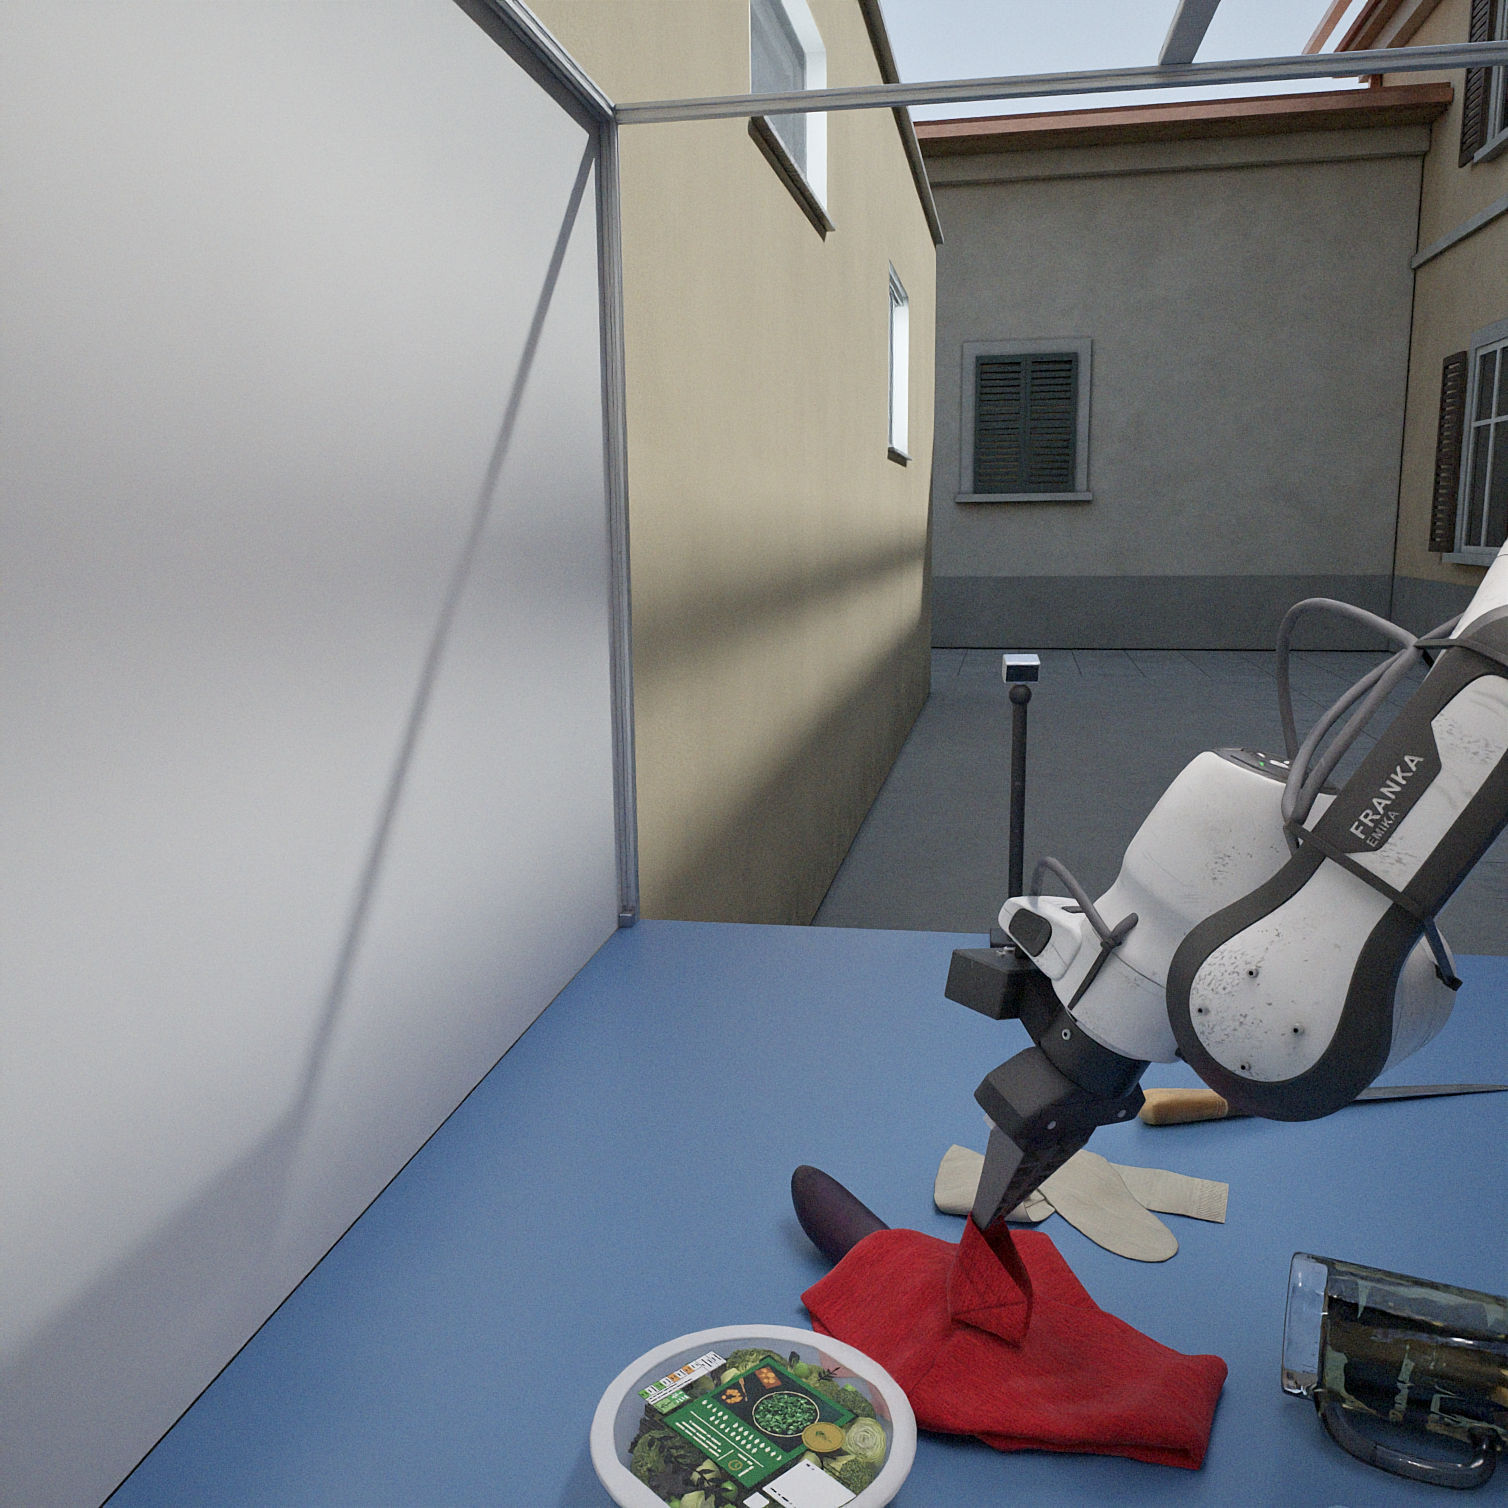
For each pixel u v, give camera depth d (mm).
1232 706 8817
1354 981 568
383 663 1040
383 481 1034
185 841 784
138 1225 746
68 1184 688
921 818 5607
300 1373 829
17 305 640
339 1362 840
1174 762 6822
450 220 1154
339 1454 756
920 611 8524
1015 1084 755
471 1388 813
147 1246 755
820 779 4263
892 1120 1170
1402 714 573
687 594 2485
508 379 1302
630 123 1594
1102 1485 725
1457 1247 956
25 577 648
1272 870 680
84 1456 704
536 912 1415
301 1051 924
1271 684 9974
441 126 1131
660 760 2323
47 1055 670
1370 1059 571
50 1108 673
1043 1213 1005
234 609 831
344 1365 837
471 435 1210
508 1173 1082
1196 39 1393
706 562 2631
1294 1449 751
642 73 2116
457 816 1195
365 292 998
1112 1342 823
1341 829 579
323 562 942
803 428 3766
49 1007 671
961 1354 787
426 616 1119
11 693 640
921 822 5533
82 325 686
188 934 789
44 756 664
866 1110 1190
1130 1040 723
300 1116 925
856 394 4955
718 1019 1413
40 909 663
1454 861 553
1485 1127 1143
